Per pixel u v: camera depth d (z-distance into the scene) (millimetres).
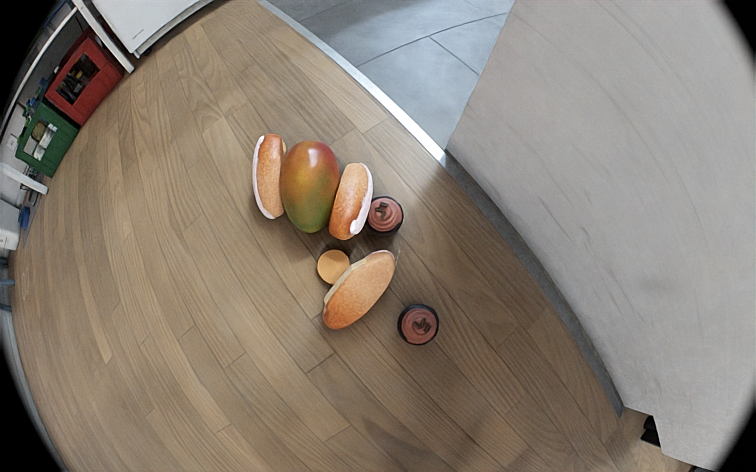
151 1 349
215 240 425
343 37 553
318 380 386
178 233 422
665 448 230
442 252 445
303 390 380
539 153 299
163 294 392
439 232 453
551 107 236
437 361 404
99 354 329
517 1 170
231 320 396
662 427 248
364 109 500
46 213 379
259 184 393
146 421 312
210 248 421
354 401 381
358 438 365
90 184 426
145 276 395
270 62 525
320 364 392
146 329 370
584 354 413
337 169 391
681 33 58
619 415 375
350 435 365
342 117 494
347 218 367
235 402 361
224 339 387
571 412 383
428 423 377
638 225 211
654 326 235
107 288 375
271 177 393
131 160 450
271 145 396
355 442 362
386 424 374
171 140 467
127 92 505
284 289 416
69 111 360
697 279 144
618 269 273
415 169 476
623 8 91
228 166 459
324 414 372
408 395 389
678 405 191
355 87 513
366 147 481
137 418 308
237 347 387
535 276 444
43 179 405
